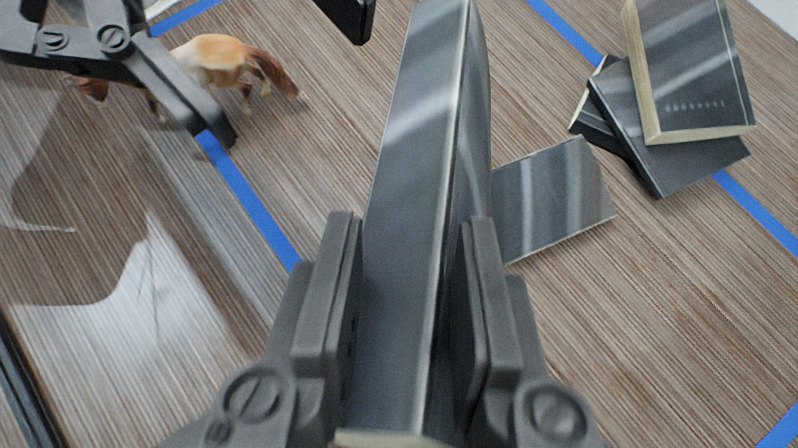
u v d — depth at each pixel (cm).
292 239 53.4
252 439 5.8
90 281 51.5
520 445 5.8
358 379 9.6
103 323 50.1
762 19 64.6
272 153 56.9
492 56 62.0
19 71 60.3
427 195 11.9
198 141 57.3
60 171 55.8
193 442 6.2
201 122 15.6
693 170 49.2
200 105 14.4
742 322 51.0
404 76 15.8
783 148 58.1
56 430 46.1
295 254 52.8
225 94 59.6
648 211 55.1
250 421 6.2
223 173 55.9
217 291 51.3
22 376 46.8
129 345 49.3
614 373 49.1
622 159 57.3
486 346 6.9
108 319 50.2
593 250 53.4
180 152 56.8
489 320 7.2
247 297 51.2
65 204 54.4
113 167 56.0
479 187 15.3
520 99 59.9
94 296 51.0
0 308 50.4
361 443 11.4
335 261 8.2
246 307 50.8
